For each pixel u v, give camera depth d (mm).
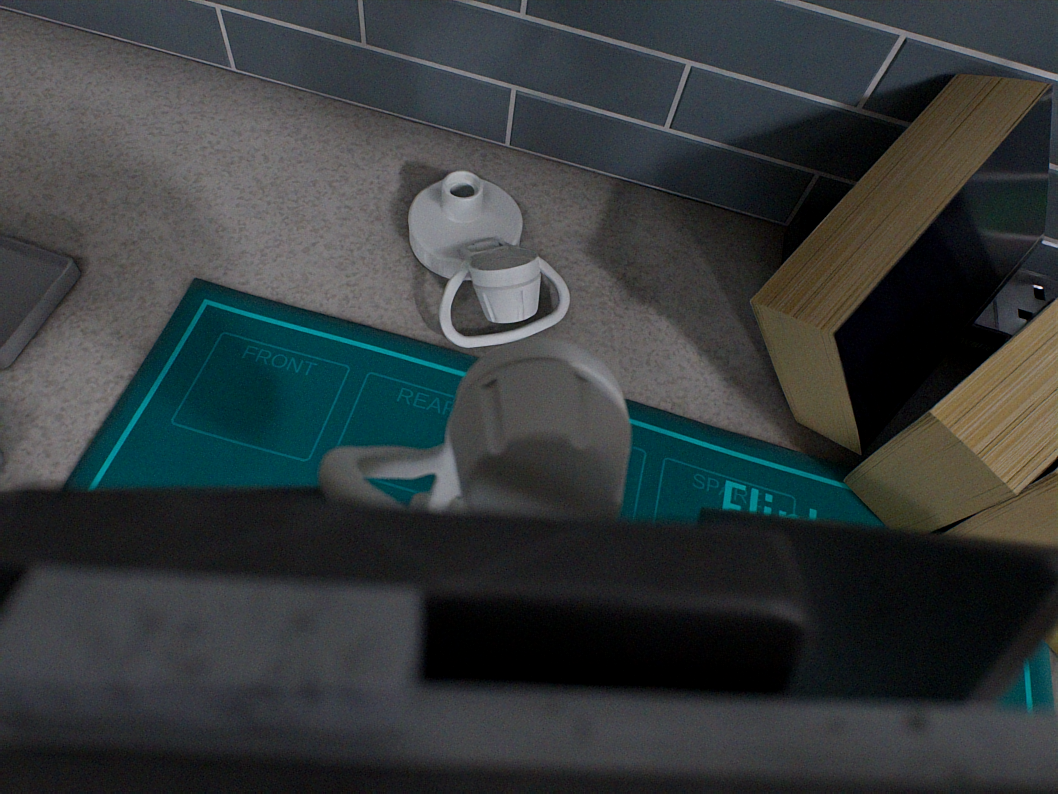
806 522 98
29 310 394
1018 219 383
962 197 336
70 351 389
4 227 422
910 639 72
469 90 470
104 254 421
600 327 438
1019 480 294
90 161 453
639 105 447
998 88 357
